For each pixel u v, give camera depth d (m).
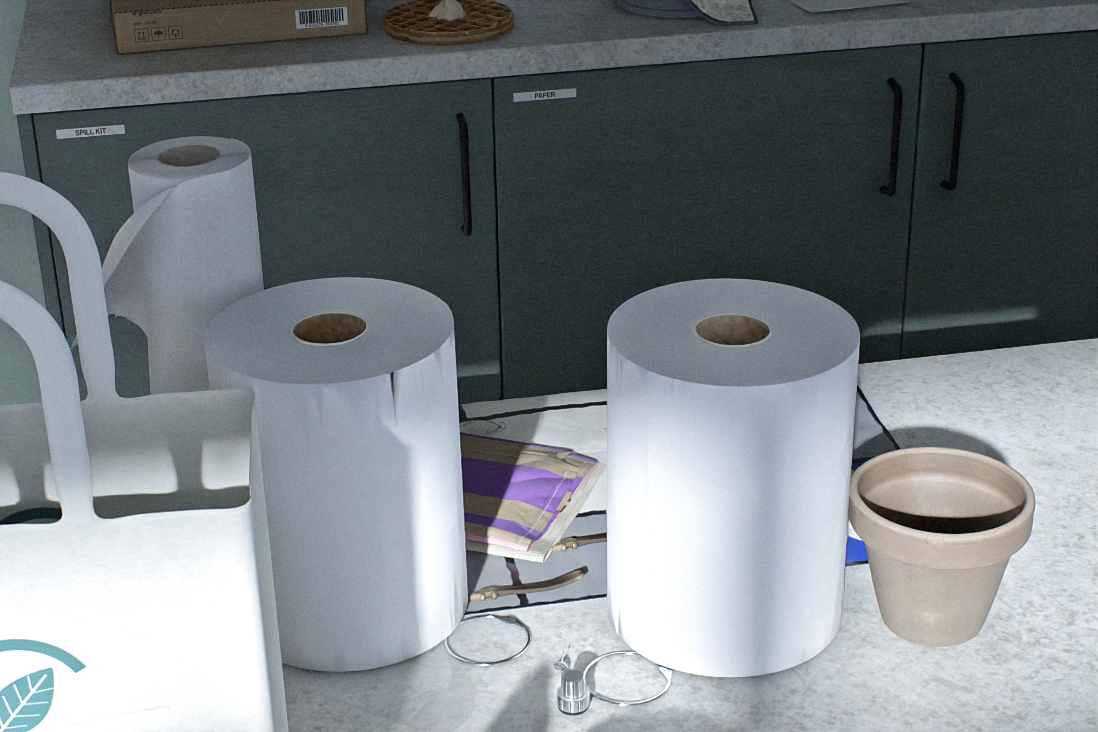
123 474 0.940
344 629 1.150
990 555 1.121
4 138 2.821
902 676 1.152
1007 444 1.411
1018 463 1.385
